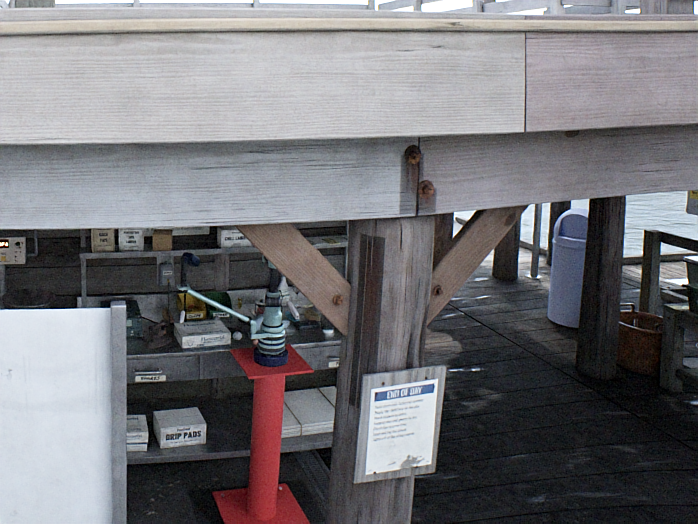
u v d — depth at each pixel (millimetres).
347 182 1655
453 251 1816
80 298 3928
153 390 4018
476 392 4178
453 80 1397
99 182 1627
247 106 1378
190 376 3283
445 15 1390
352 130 1390
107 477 1500
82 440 1493
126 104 1367
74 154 1622
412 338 1738
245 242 3785
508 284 6388
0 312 1472
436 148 1663
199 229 3929
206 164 1637
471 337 5132
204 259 3998
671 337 3956
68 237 3976
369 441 1688
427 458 1699
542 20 1391
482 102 1402
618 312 4163
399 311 1695
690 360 4009
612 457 3297
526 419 3755
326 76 1383
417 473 1700
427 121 1397
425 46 1391
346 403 1797
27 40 1354
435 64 1393
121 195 1631
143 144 1628
